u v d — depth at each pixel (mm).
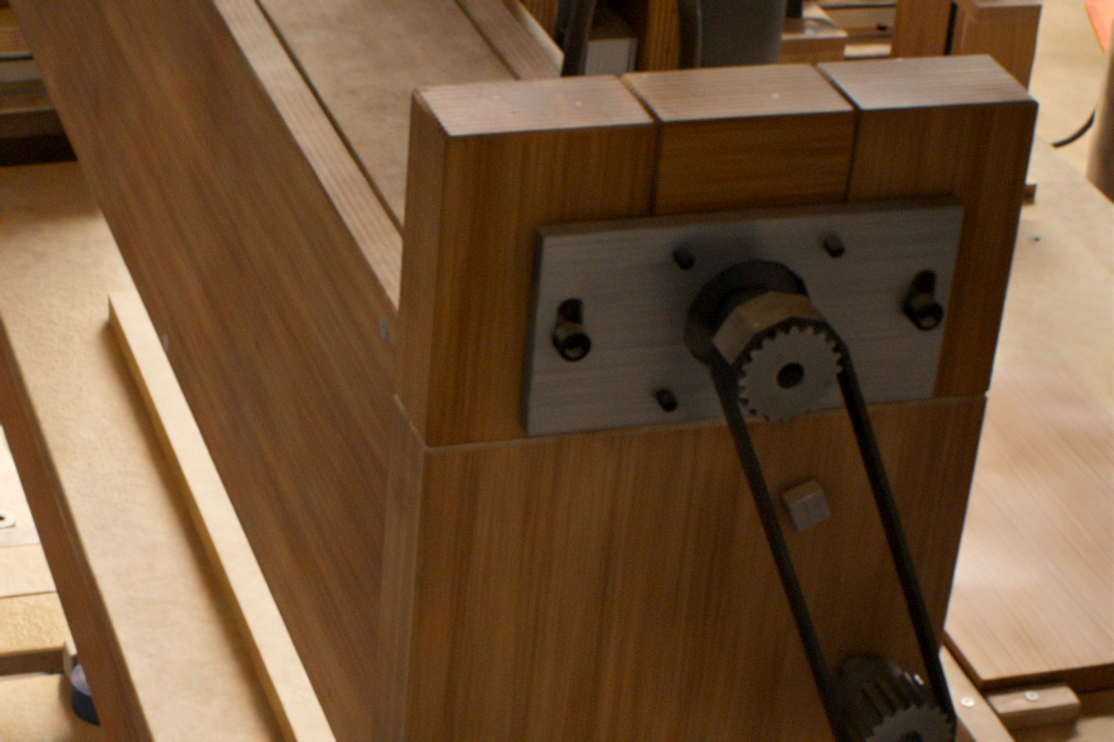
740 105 835
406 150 1037
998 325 892
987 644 1518
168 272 1284
